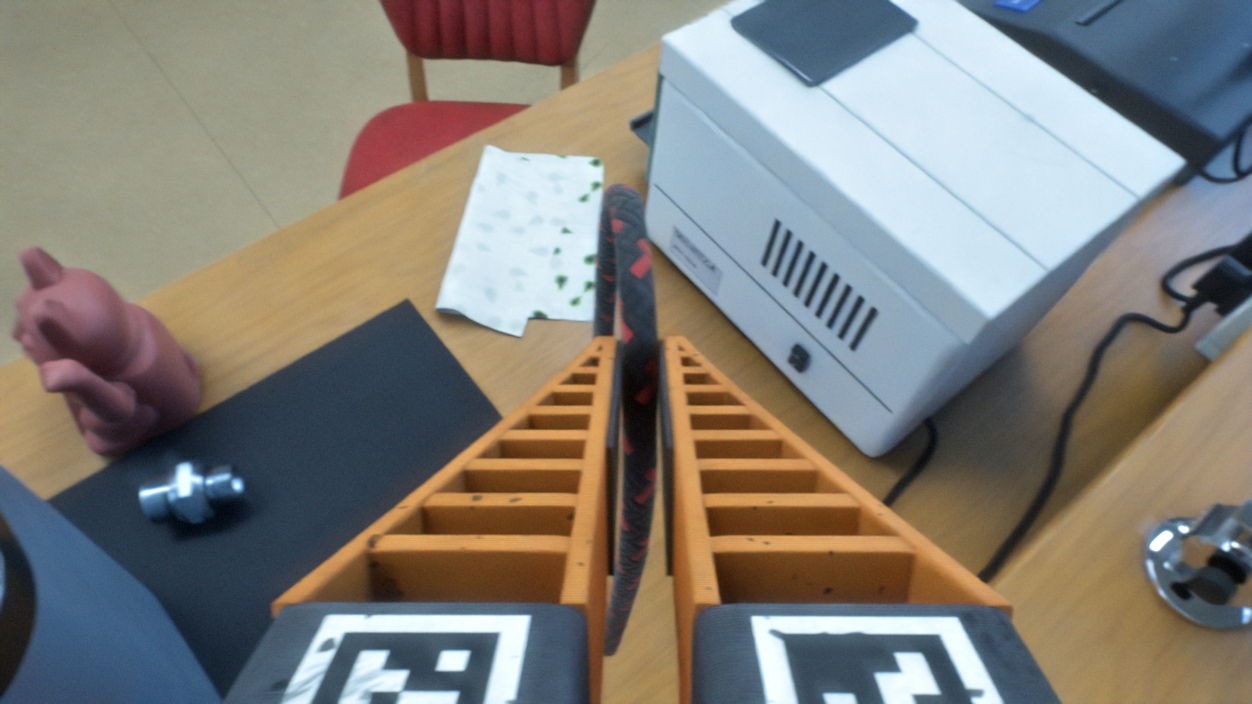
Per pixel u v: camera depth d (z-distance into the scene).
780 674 0.065
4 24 2.112
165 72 2.063
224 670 0.521
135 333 0.548
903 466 0.625
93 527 0.561
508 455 0.113
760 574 0.084
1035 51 0.827
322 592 0.077
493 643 0.069
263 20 2.183
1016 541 0.596
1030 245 0.469
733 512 0.093
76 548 0.405
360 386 0.628
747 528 0.094
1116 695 0.399
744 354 0.667
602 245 0.219
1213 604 0.399
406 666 0.066
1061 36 0.803
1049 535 0.439
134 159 1.914
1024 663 0.067
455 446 0.608
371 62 2.129
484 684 0.064
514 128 0.778
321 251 0.692
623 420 0.161
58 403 0.607
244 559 0.556
